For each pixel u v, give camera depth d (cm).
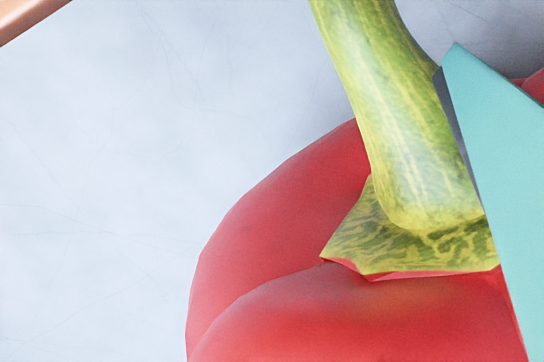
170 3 15.5
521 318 6.6
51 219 18.1
